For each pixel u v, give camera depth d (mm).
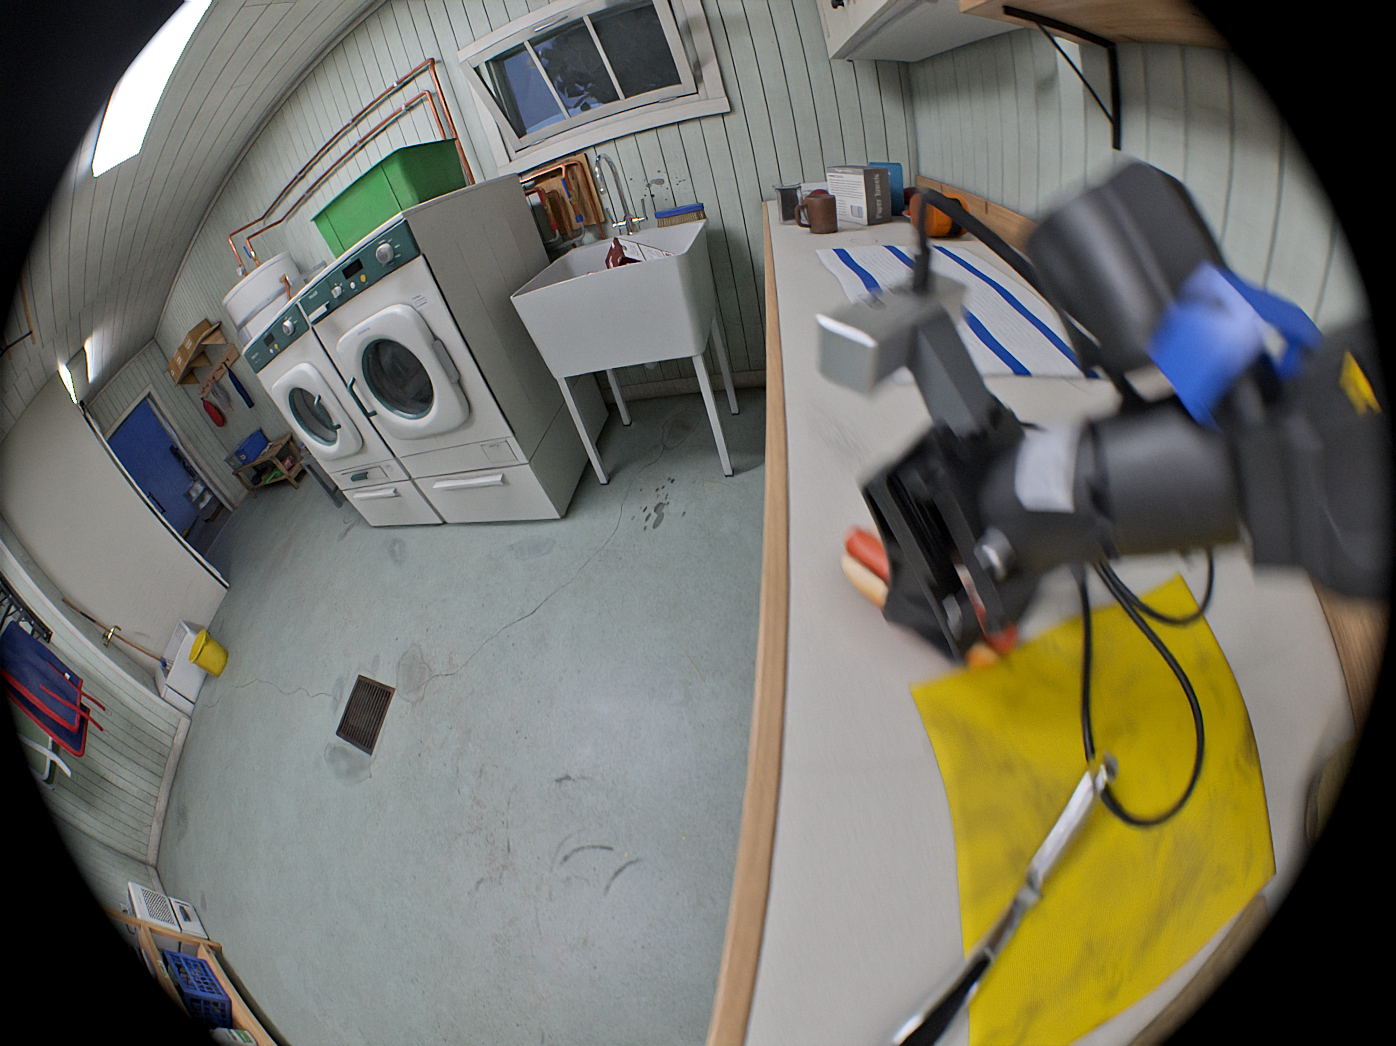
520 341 1435
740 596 1326
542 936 698
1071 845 120
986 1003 76
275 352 1173
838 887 155
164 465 3586
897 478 154
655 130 1242
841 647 251
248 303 1283
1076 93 282
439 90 998
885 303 143
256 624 1796
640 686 1189
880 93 985
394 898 750
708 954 638
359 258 904
